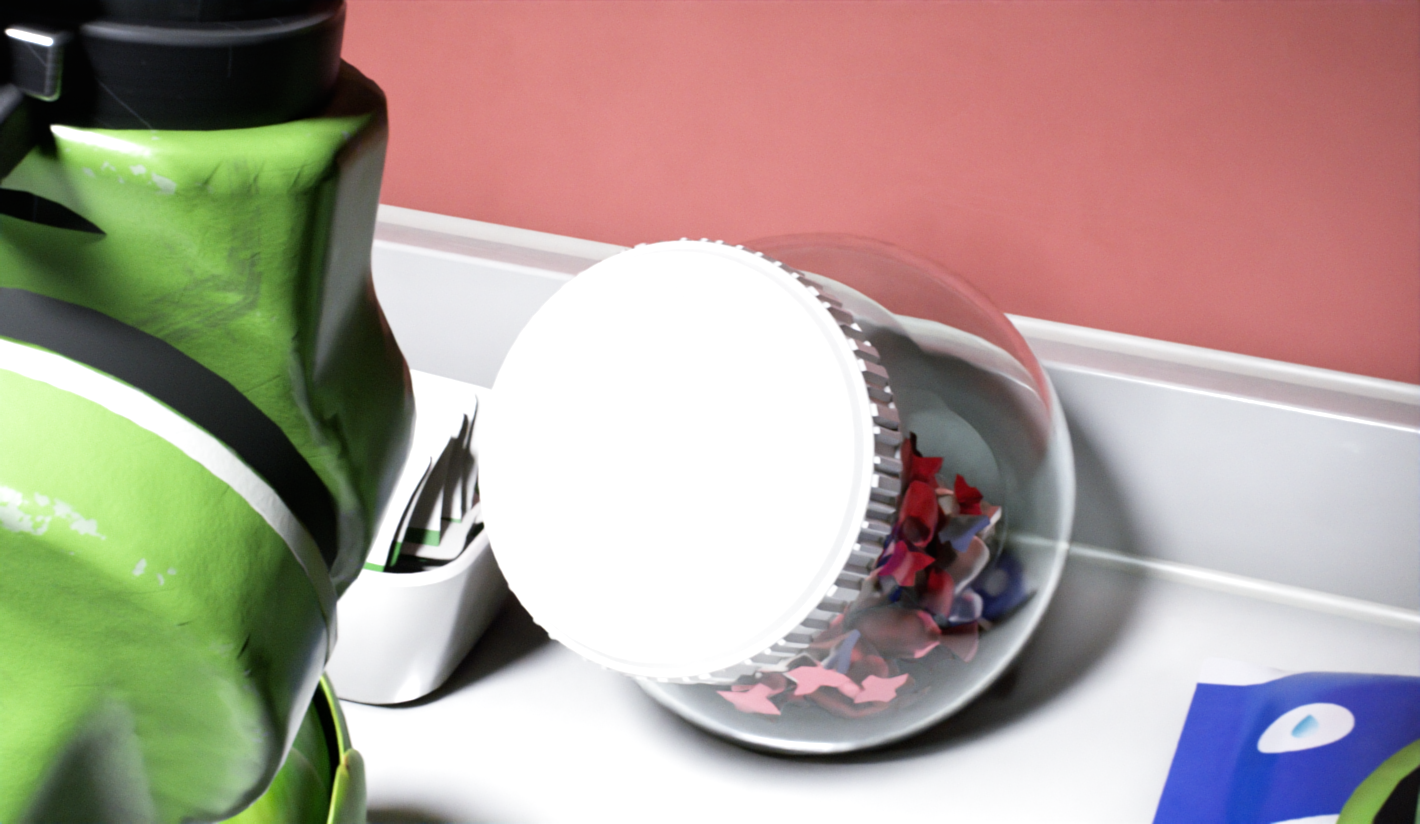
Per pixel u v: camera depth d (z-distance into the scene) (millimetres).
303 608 233
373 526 247
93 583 219
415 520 727
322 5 226
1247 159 748
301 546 232
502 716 730
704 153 814
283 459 235
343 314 236
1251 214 754
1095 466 787
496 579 736
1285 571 778
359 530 246
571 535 642
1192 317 775
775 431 624
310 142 221
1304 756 662
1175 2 736
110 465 219
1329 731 668
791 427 622
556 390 648
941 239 795
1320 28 724
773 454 624
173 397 228
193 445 224
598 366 645
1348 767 654
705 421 631
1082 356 782
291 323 225
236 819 501
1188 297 773
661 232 832
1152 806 694
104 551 216
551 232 848
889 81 780
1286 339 767
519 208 848
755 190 812
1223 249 762
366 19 840
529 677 746
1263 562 780
